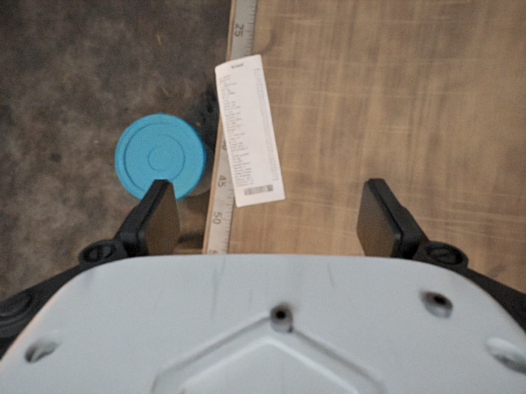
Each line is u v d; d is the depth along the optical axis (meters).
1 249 1.366
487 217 0.391
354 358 0.060
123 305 0.072
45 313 0.073
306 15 0.429
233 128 0.432
